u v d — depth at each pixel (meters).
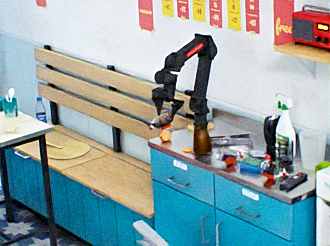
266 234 3.638
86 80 5.259
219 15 4.169
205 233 3.974
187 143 4.077
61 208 5.088
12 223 5.357
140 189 4.623
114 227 4.670
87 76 5.135
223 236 3.874
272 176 3.636
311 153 3.674
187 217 4.052
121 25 4.830
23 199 5.455
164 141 4.118
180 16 4.403
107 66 4.977
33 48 5.669
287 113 3.816
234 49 4.150
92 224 4.849
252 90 4.125
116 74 4.890
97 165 4.965
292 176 3.616
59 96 5.454
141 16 4.661
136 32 4.736
